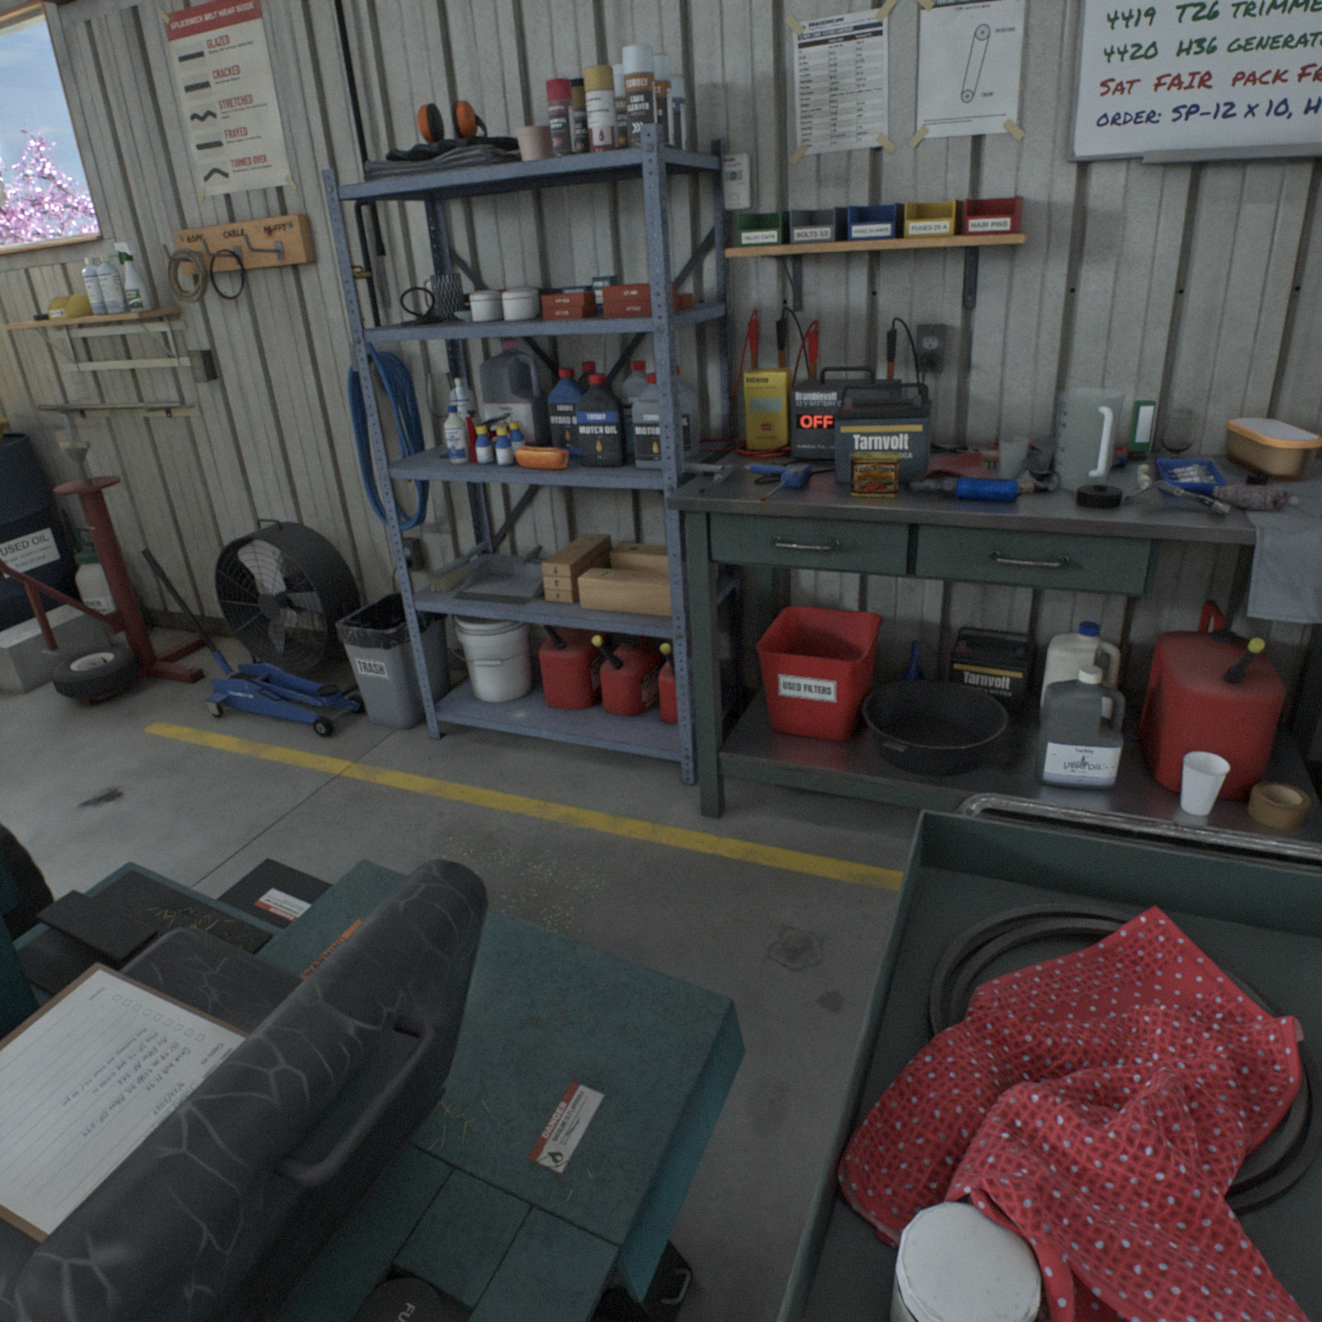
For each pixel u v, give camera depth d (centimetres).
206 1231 47.8
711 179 218.5
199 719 300.3
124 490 354.4
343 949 63.2
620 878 211.0
